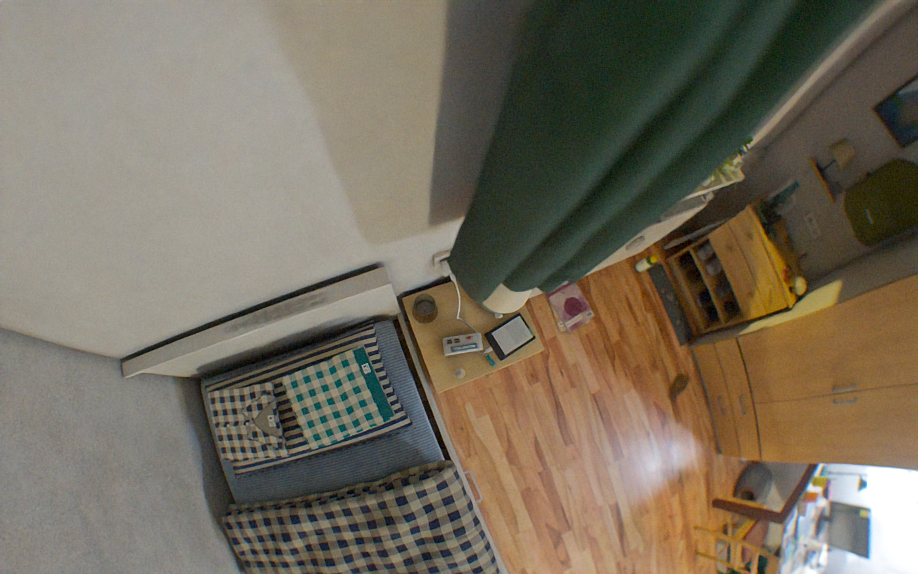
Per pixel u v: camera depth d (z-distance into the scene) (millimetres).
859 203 376
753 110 121
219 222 389
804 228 856
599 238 381
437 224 685
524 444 1382
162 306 508
